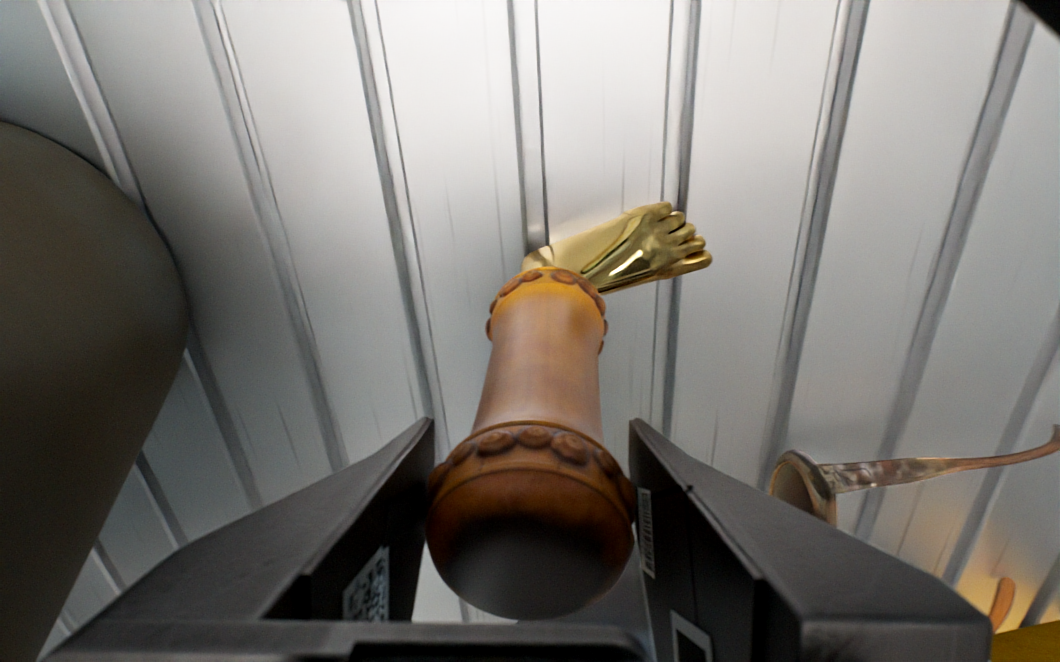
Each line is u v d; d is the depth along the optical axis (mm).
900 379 285
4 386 148
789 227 238
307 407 297
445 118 224
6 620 141
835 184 229
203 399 298
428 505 127
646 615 292
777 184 230
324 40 213
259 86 222
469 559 113
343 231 249
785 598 64
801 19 202
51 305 174
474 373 281
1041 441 284
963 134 217
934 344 261
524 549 110
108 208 223
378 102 234
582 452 115
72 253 192
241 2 208
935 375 269
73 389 173
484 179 235
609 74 213
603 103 218
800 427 287
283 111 226
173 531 353
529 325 171
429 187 237
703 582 86
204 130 231
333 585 77
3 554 140
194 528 346
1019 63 206
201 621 59
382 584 96
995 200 228
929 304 260
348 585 82
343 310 268
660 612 109
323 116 226
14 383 151
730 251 244
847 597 64
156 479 340
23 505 147
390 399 292
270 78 220
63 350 172
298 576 69
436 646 56
